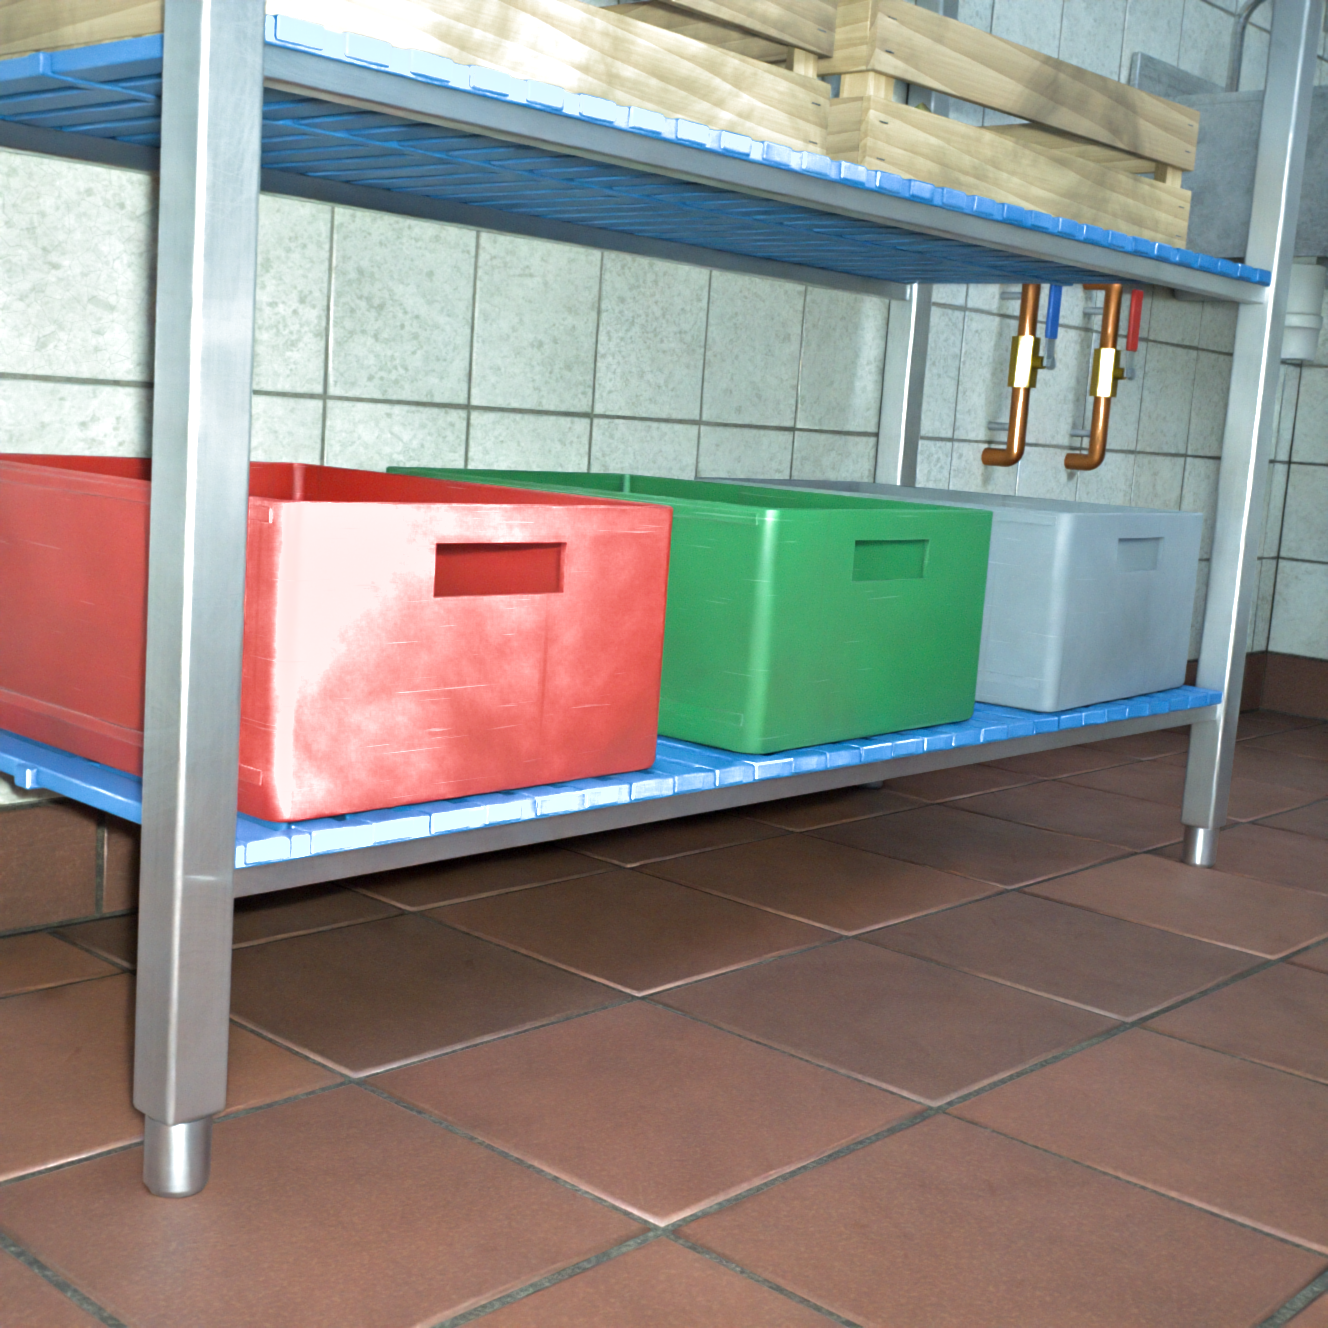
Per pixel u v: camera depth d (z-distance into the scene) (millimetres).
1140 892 1625
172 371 824
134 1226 850
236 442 835
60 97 1042
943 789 2033
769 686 1193
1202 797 1725
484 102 926
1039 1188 964
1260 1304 851
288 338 1373
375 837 938
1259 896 1641
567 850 1641
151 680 851
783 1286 839
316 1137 965
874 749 1273
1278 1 1631
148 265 1276
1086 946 1437
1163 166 1628
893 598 1295
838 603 1241
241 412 835
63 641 1044
